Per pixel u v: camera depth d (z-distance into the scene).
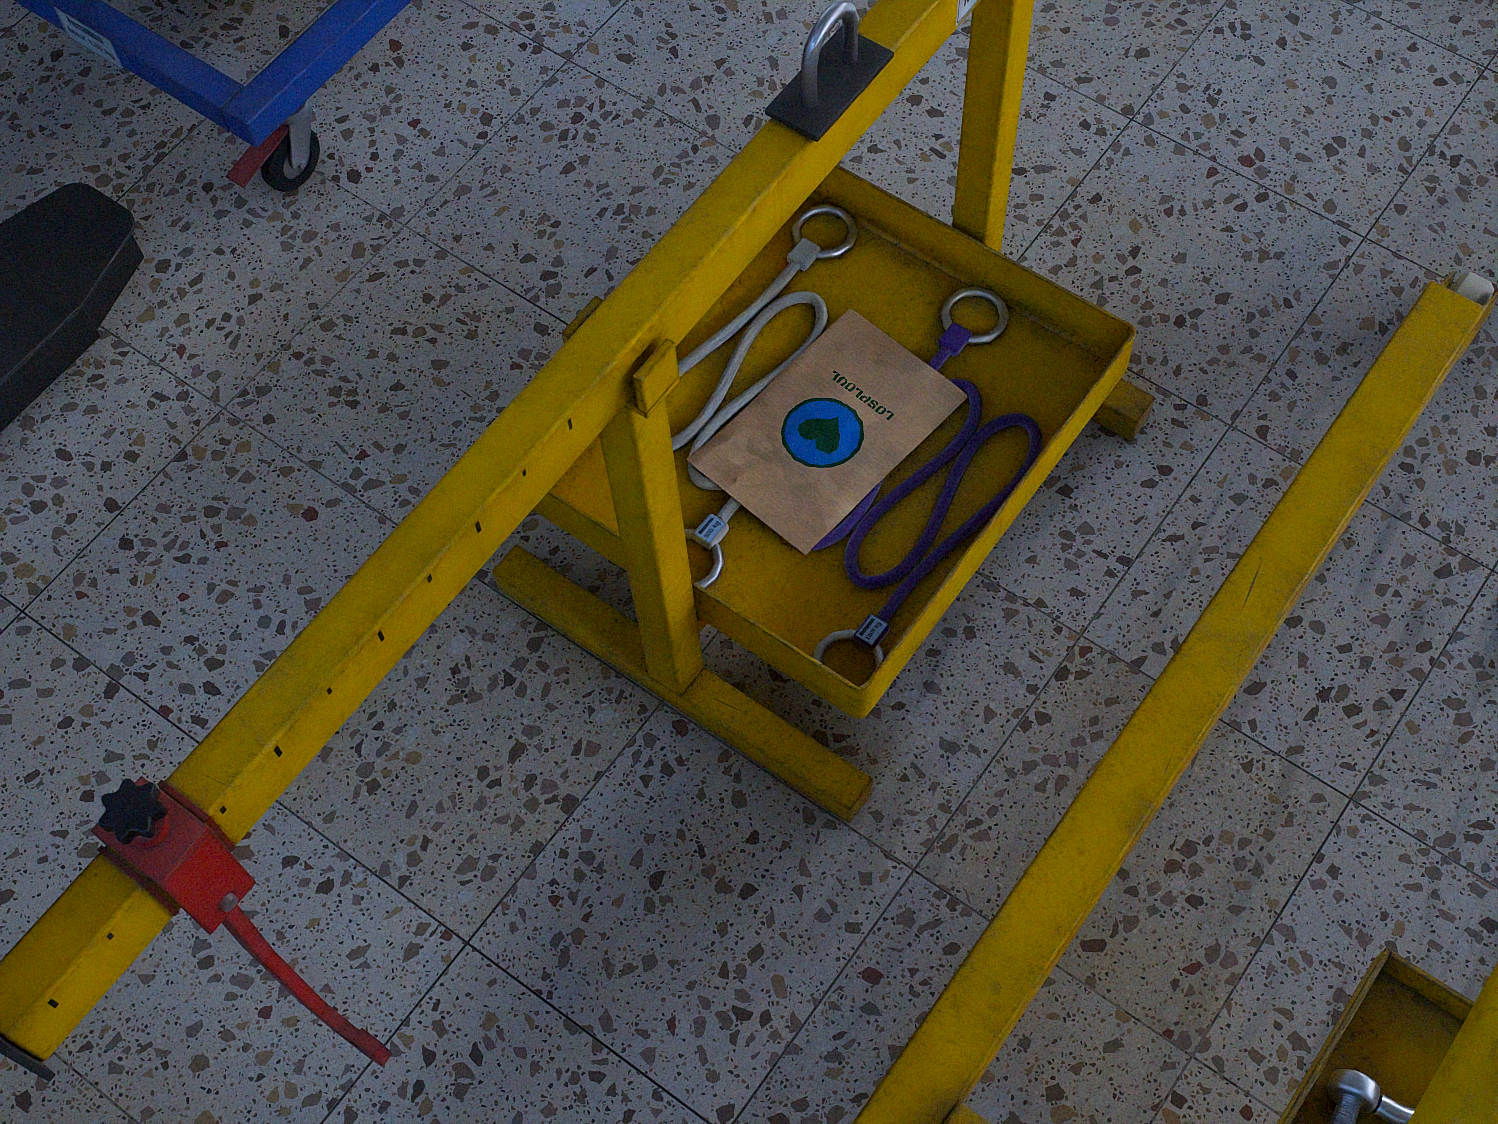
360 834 1.801
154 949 1.755
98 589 1.933
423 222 2.138
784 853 1.779
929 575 1.758
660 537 1.539
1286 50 2.213
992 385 1.852
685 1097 1.677
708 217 1.342
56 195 2.059
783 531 1.770
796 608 1.747
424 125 2.203
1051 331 1.879
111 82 2.250
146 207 2.161
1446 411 1.979
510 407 1.274
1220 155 2.145
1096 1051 1.684
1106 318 1.815
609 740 1.837
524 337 2.060
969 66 1.668
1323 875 1.752
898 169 2.151
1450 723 1.817
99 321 2.031
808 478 1.795
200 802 1.149
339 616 1.205
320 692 1.183
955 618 1.886
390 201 2.153
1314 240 2.086
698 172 2.158
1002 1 1.577
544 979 1.730
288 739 1.180
